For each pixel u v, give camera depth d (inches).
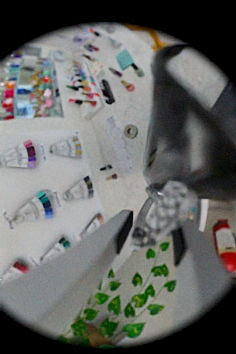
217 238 12.75
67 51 13.28
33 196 11.00
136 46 5.94
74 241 14.39
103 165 21.39
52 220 12.48
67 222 14.06
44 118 12.58
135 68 7.43
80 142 16.80
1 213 7.66
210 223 22.28
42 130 12.53
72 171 15.46
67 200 13.78
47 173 12.60
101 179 20.68
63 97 14.78
